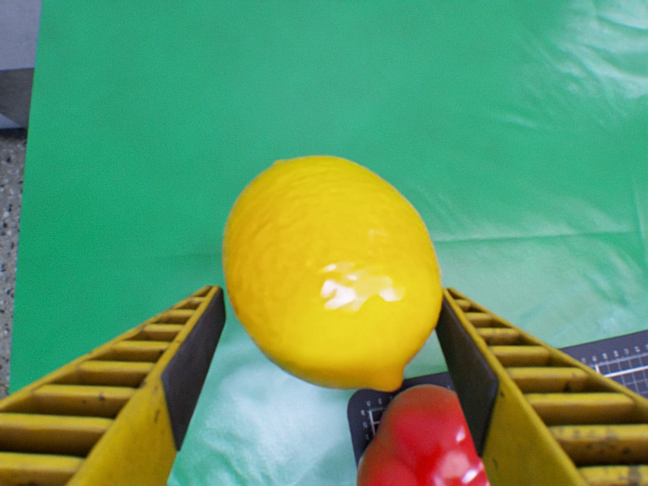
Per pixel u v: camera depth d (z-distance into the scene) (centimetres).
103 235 37.3
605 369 33.6
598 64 38.7
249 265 9.6
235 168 38.0
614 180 36.7
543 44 39.2
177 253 36.8
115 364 7.7
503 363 8.3
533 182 36.9
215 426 34.2
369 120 38.4
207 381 34.8
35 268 37.0
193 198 37.6
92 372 7.7
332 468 33.3
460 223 36.5
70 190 38.2
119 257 36.9
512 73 38.8
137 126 39.1
